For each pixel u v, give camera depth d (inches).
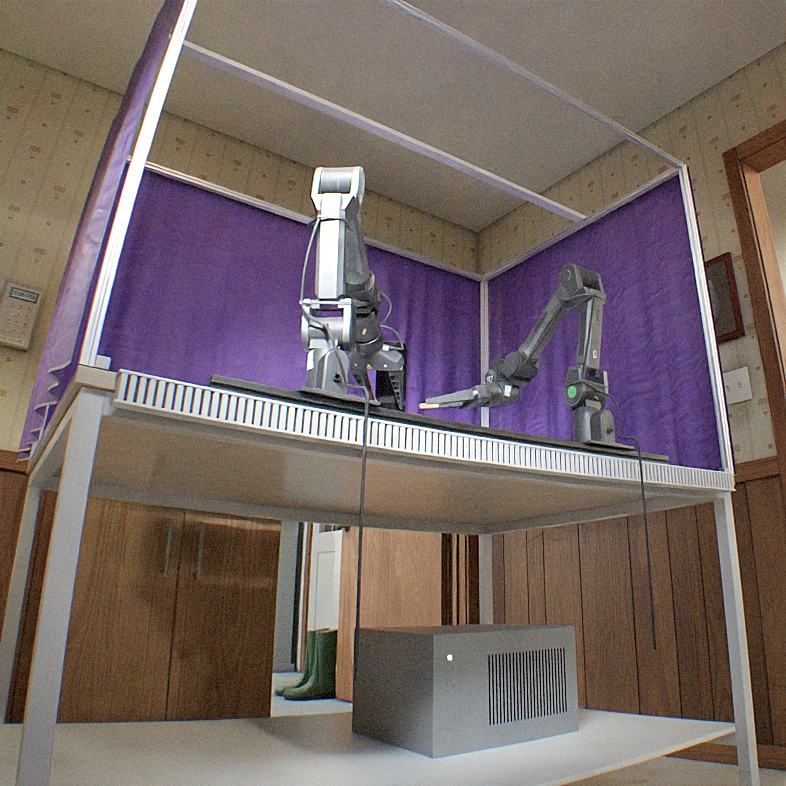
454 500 67.37
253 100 106.10
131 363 69.89
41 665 25.74
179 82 101.02
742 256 93.22
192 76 100.05
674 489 59.05
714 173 101.12
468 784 41.15
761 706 71.82
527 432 91.36
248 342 79.87
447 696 51.34
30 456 58.55
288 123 111.87
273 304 84.14
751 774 52.33
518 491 62.50
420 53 98.61
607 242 90.24
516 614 106.51
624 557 93.88
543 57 100.14
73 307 33.86
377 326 57.55
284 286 85.86
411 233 134.38
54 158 91.53
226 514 75.57
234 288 81.04
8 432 76.03
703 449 70.02
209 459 48.12
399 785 40.72
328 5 89.32
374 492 62.04
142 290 73.36
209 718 65.32
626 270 85.62
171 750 46.13
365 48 97.15
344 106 108.69
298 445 38.26
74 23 87.91
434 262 102.48
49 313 84.46
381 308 94.77
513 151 121.34
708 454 69.22
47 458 43.15
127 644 63.01
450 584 116.50
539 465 47.71
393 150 119.98
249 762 44.67
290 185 119.04
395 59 99.52
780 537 77.16
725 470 64.66
